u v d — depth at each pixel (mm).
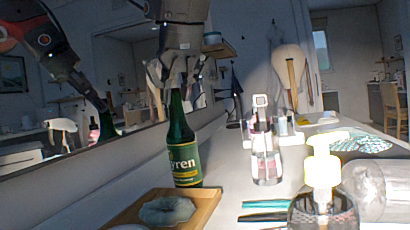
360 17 4299
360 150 568
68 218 302
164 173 614
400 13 2011
